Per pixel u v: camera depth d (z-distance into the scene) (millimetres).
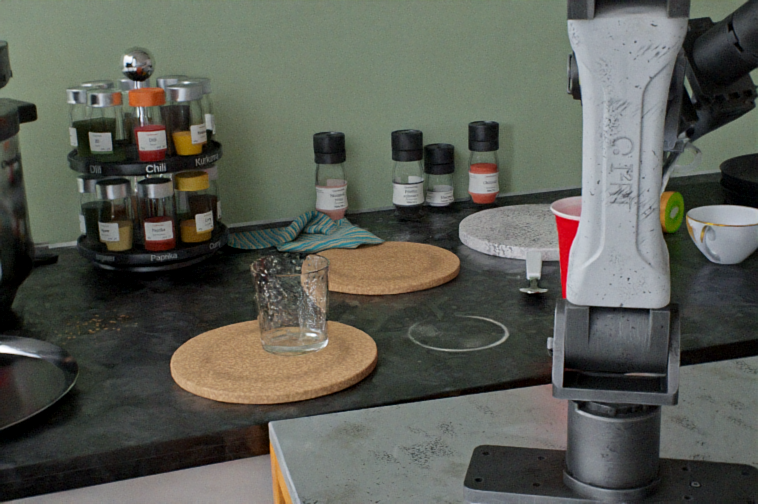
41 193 1413
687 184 1676
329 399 926
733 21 991
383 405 917
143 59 1288
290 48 1473
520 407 874
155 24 1406
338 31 1489
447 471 772
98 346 1068
